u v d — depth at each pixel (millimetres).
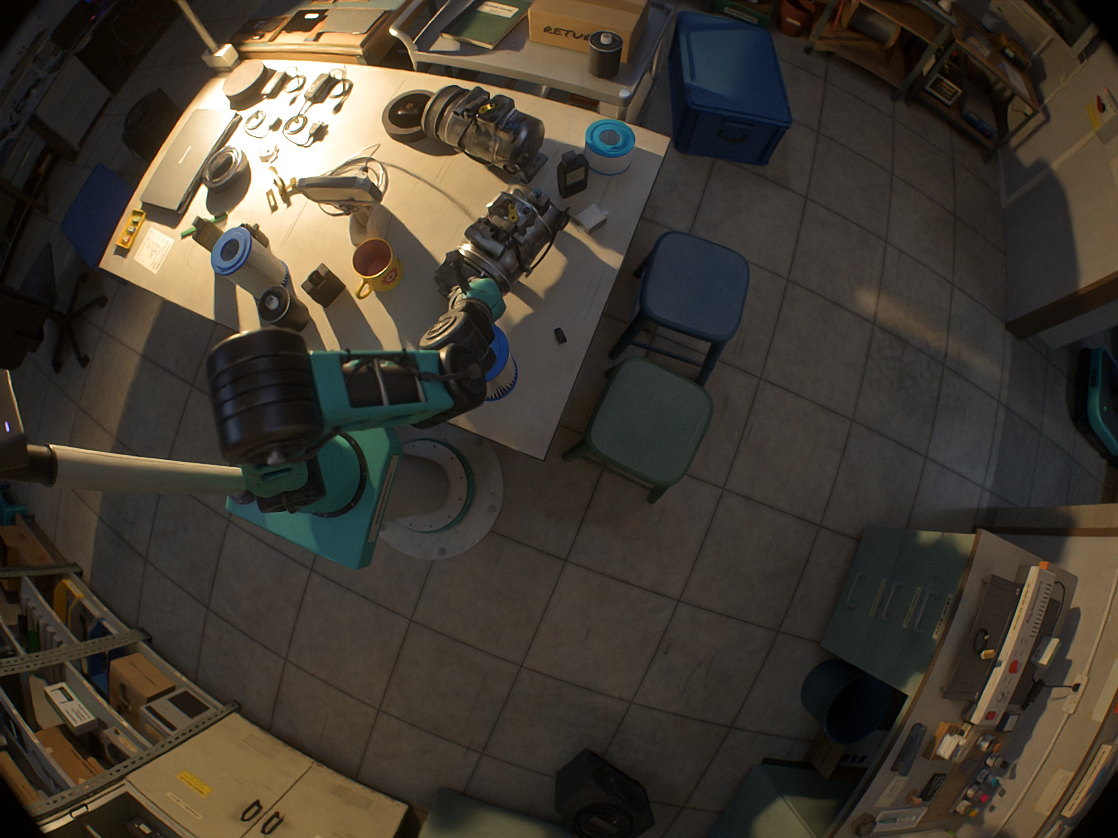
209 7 2253
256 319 1153
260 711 1734
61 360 1934
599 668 1766
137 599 1786
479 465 1810
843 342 1901
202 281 1170
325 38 1210
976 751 949
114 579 1796
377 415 513
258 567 1813
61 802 478
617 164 1141
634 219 1172
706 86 1699
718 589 1796
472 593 1803
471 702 1752
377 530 995
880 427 1859
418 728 1736
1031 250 1716
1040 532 1320
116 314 1954
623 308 1919
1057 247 1485
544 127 1087
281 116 1231
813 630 1768
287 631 1782
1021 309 1782
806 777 1528
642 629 1783
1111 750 357
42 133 1628
